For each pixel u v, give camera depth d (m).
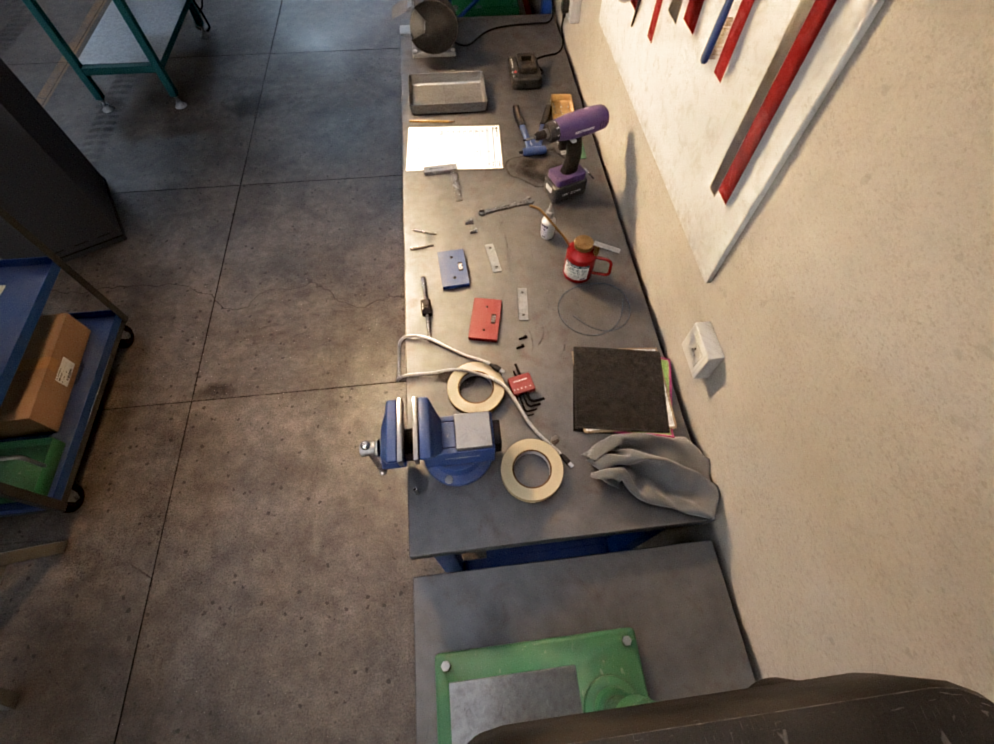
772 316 0.782
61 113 2.931
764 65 0.728
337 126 2.924
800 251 0.704
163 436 1.930
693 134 0.957
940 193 0.494
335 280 2.339
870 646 0.640
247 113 2.968
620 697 0.773
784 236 0.736
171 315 2.218
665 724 0.307
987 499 0.475
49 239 2.252
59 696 1.504
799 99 0.662
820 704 0.311
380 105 3.036
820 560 0.721
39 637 1.580
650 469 1.025
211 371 2.079
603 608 0.948
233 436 1.936
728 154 0.800
